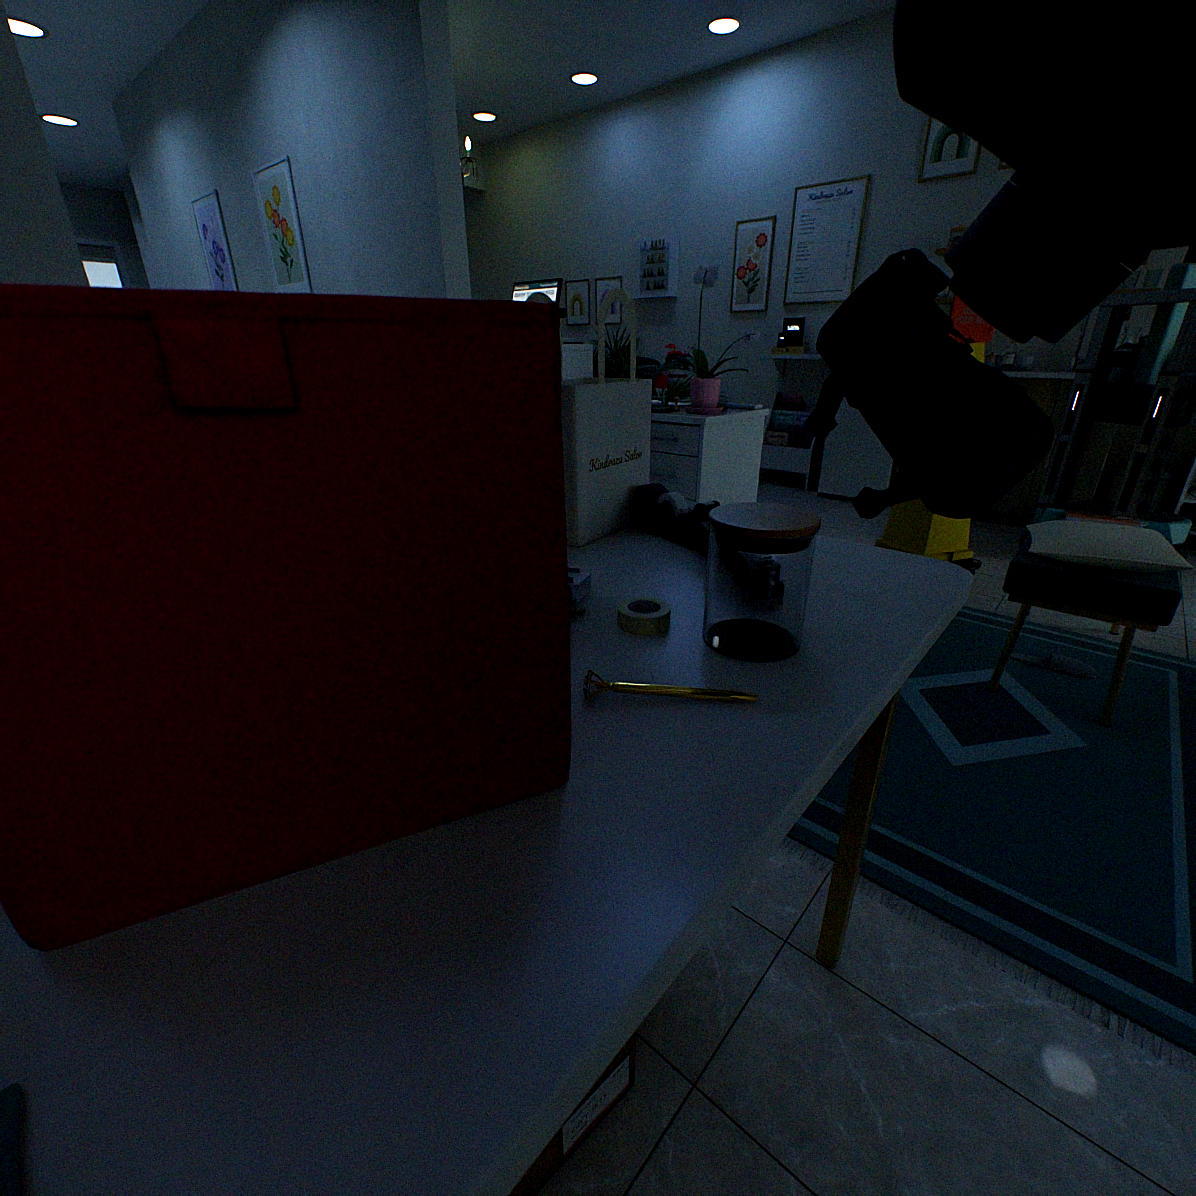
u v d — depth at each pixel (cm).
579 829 34.8
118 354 20.9
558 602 32.7
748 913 113.9
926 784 147.1
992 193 357.1
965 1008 97.6
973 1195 76.0
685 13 369.1
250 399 22.7
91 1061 23.4
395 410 25.4
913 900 116.2
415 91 215.7
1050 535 169.5
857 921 112.4
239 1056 23.6
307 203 284.9
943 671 198.8
